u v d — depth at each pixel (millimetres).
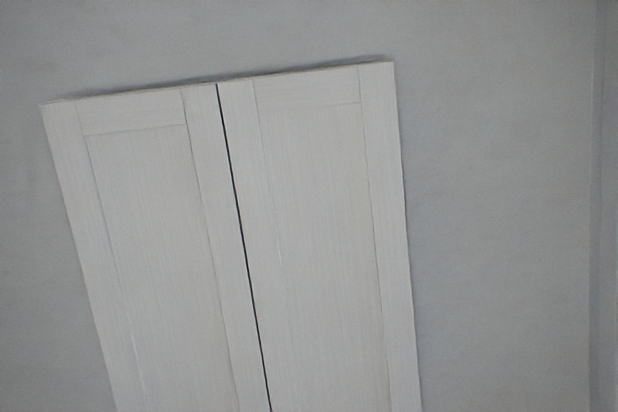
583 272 1253
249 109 929
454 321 1284
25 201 1195
